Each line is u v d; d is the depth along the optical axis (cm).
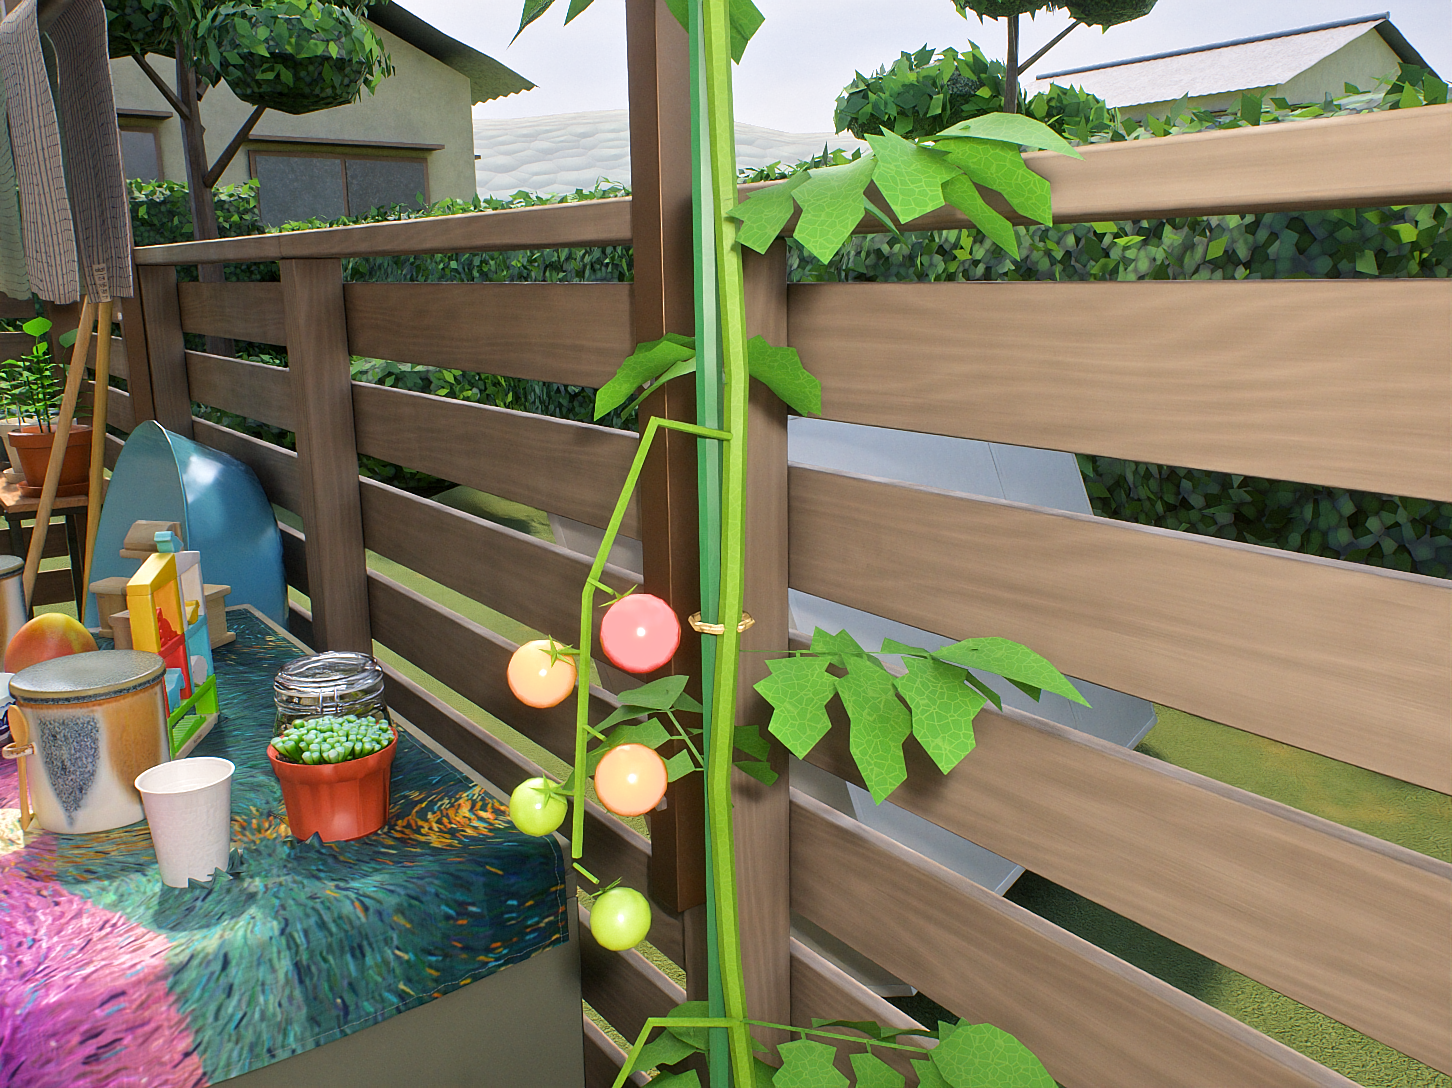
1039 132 41.6
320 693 112.5
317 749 100.8
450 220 119.8
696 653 92.5
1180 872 69.4
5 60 182.2
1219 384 63.3
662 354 60.0
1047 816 76.9
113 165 170.3
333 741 101.9
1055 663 74.6
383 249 135.1
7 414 290.9
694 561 90.9
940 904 86.1
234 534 193.4
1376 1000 61.1
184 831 94.9
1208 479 293.1
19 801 113.0
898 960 90.7
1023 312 73.0
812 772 160.0
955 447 207.0
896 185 40.6
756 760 95.9
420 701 165.3
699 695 93.3
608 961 129.8
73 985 83.3
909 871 88.3
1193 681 67.0
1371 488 57.8
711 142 51.1
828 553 90.8
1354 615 59.3
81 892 96.0
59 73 188.6
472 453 140.5
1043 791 76.9
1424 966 58.9
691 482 89.6
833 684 50.6
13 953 87.7
